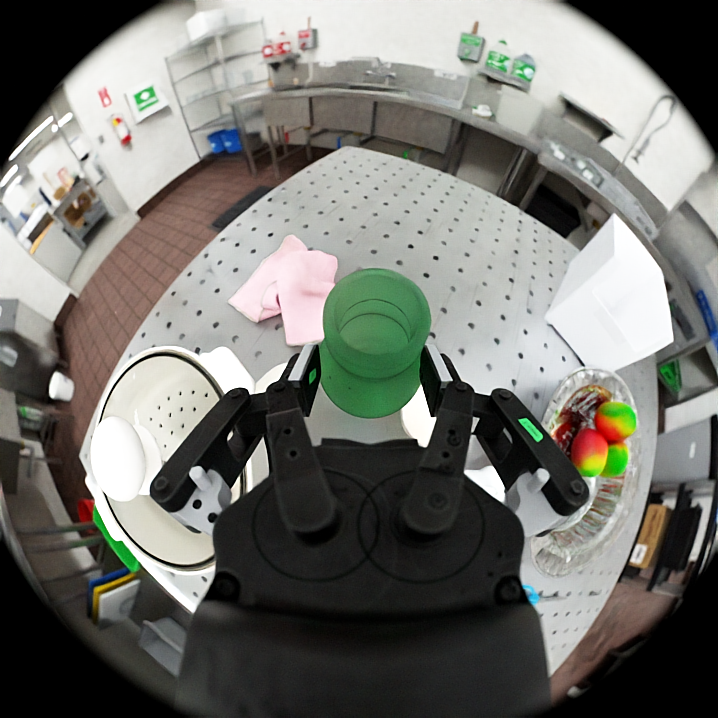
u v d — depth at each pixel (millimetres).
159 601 420
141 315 1260
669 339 153
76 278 1456
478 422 89
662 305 196
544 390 325
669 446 779
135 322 1239
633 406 240
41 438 655
